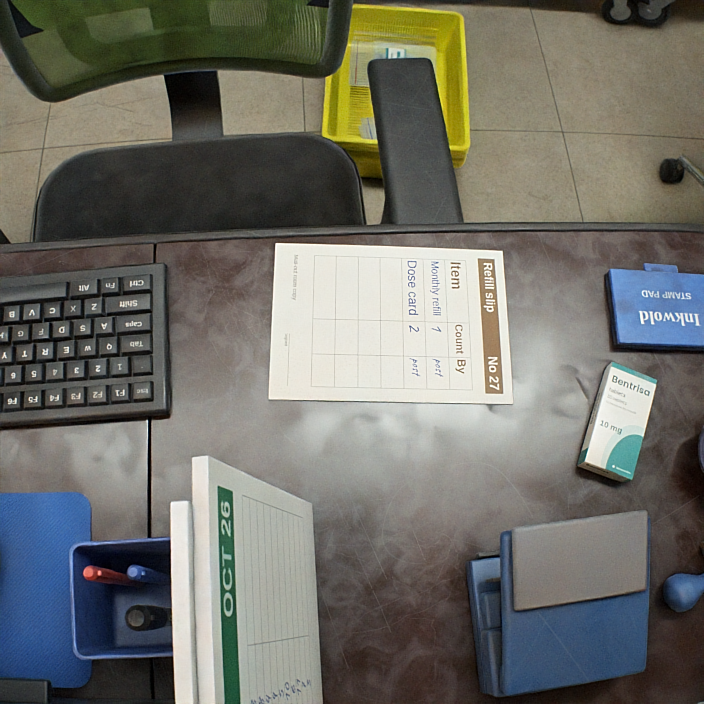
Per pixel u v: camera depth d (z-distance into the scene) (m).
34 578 0.559
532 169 1.590
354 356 0.631
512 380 0.633
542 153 1.605
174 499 0.588
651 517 0.598
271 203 1.011
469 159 1.590
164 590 0.562
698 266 0.679
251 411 0.614
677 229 0.691
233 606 0.398
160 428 0.606
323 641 0.558
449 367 0.632
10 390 0.596
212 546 0.382
